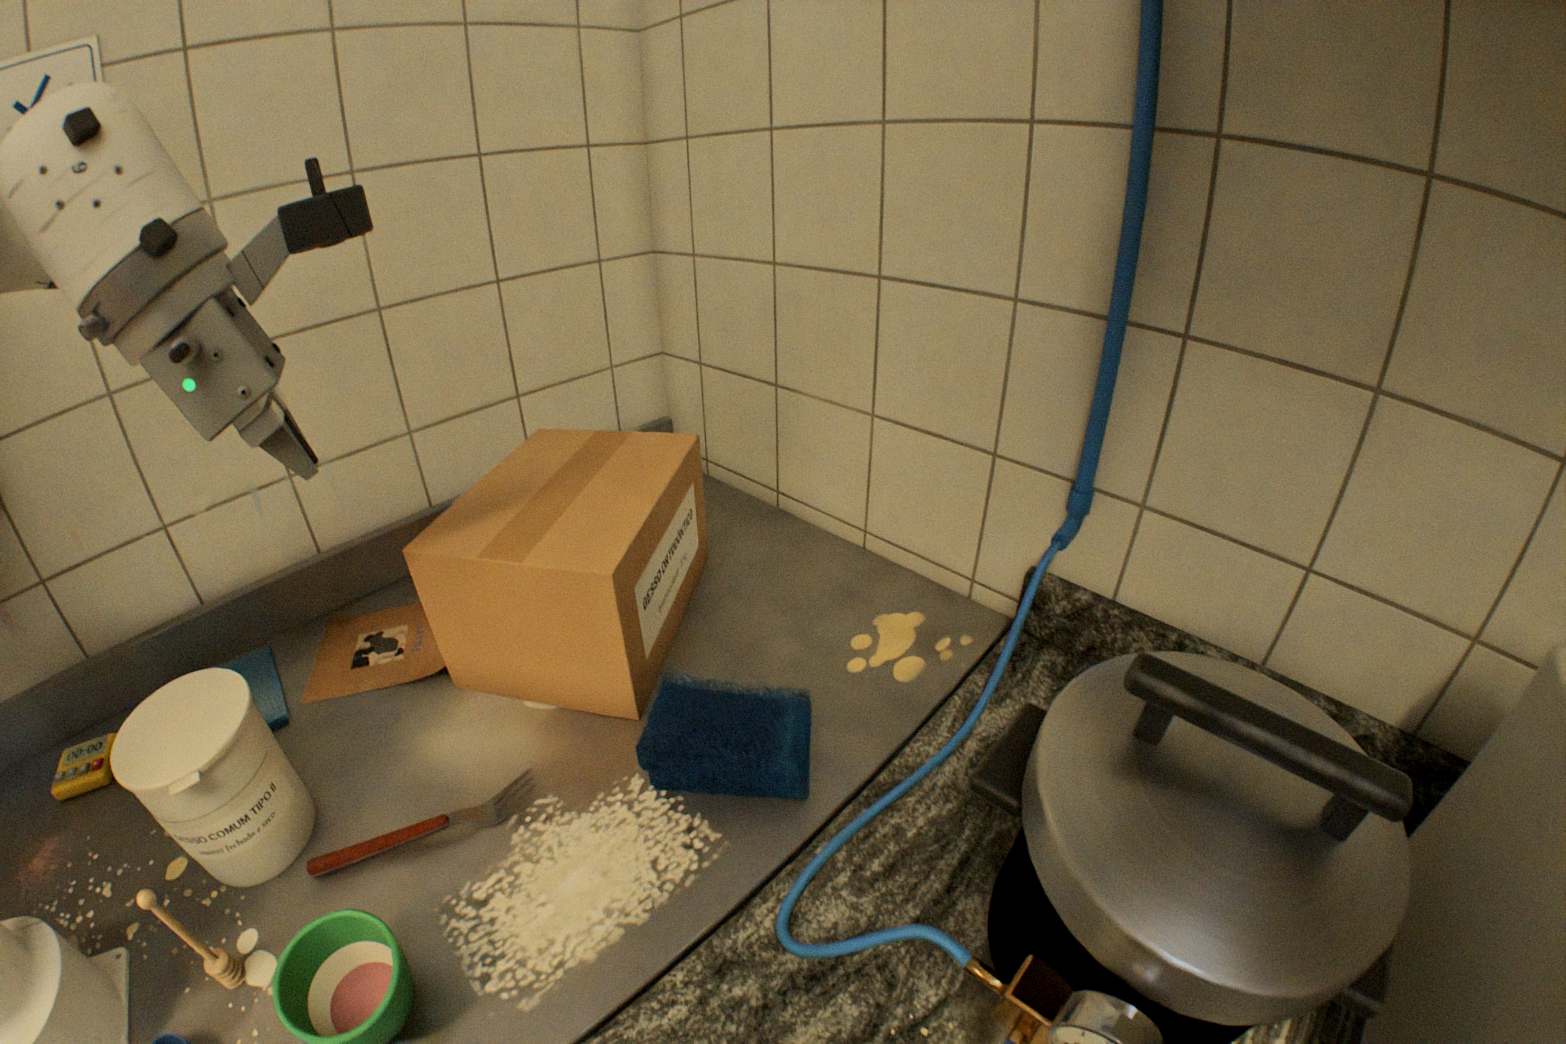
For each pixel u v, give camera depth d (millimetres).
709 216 748
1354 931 172
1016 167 465
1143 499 490
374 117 540
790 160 628
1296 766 212
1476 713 309
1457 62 206
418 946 348
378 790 459
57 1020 192
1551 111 170
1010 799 315
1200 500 452
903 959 346
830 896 389
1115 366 447
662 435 676
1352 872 192
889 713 532
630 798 463
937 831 427
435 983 327
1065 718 301
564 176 720
